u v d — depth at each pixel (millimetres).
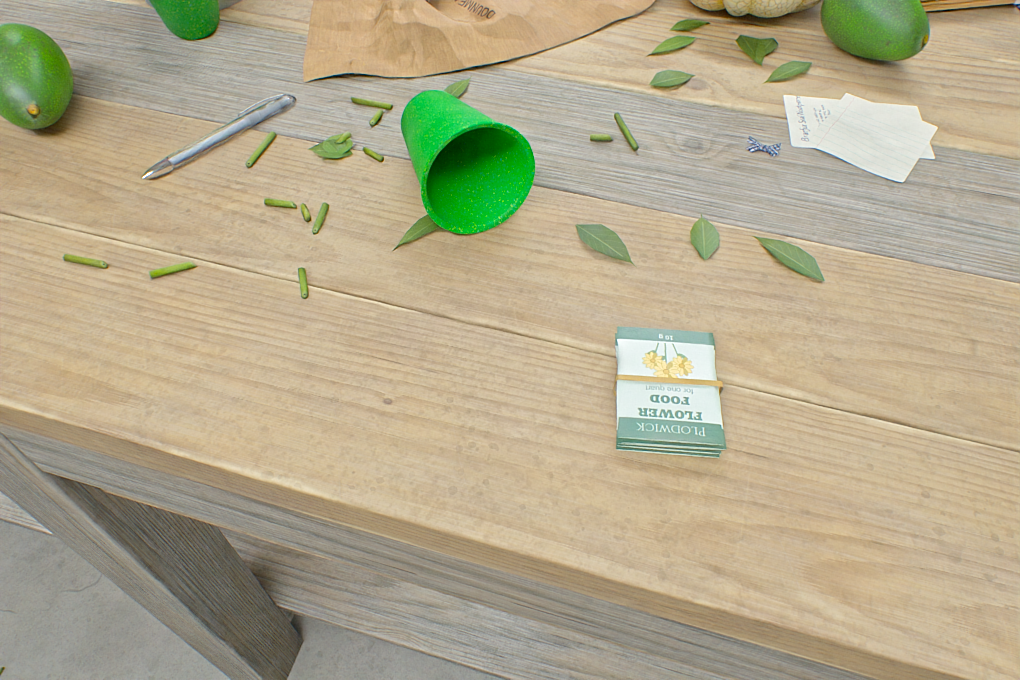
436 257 525
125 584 811
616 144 602
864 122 621
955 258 528
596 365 469
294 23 710
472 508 410
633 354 454
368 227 542
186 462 435
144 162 585
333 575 1113
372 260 523
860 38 648
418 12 662
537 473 423
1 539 1329
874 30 637
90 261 513
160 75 656
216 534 852
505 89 647
